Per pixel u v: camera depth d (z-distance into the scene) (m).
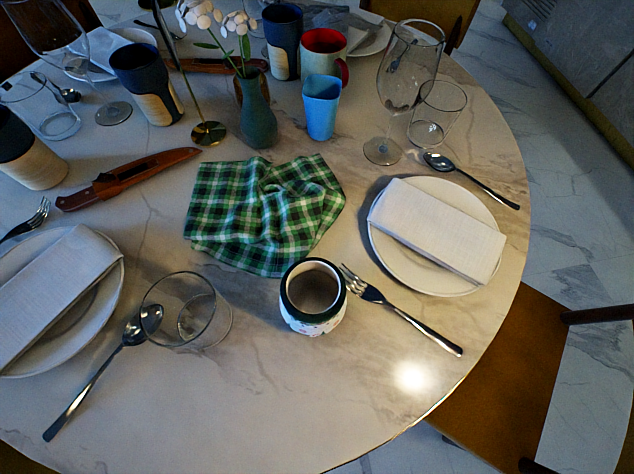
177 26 0.703
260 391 0.339
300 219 0.430
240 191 0.471
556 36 1.725
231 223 0.428
